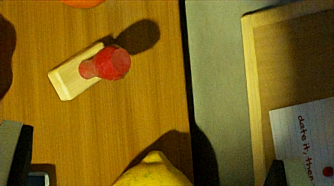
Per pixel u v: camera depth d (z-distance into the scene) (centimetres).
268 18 54.1
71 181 52.1
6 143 10.9
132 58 57.3
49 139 51.3
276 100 54.0
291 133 52.6
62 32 53.2
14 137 11.1
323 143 50.2
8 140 11.0
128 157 55.9
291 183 11.4
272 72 54.3
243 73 58.5
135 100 57.0
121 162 55.4
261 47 55.2
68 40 53.5
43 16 52.2
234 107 59.4
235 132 59.3
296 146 52.2
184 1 64.3
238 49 58.9
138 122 56.9
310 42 51.2
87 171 53.2
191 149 60.5
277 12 53.4
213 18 61.3
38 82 51.3
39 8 52.1
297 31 52.2
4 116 49.1
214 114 61.4
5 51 49.8
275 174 11.6
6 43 49.9
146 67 58.1
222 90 60.5
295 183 11.4
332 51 49.6
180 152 59.5
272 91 54.3
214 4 61.2
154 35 59.1
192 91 63.6
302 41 51.8
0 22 49.8
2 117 49.0
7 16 50.2
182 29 64.6
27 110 50.4
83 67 51.1
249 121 58.0
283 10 52.9
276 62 53.9
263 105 55.1
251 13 57.6
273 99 54.2
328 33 49.9
